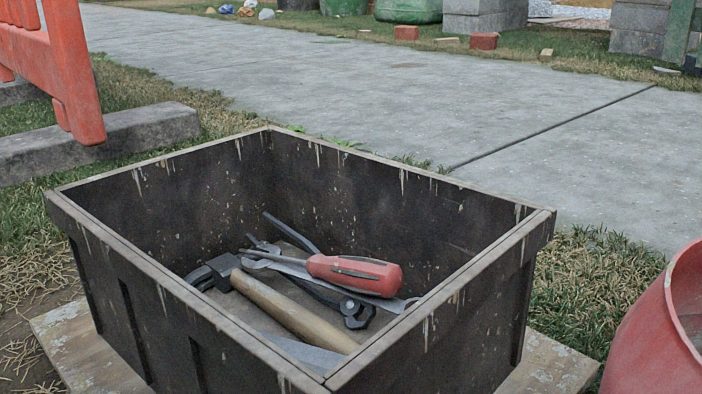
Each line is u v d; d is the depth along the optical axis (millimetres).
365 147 1042
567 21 2978
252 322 520
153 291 332
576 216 770
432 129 1168
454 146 1061
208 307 295
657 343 228
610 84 1537
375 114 1289
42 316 542
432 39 2350
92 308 484
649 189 853
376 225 538
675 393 205
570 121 1226
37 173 916
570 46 2074
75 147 949
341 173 547
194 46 2348
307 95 1478
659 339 228
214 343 292
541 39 2261
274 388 258
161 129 1053
